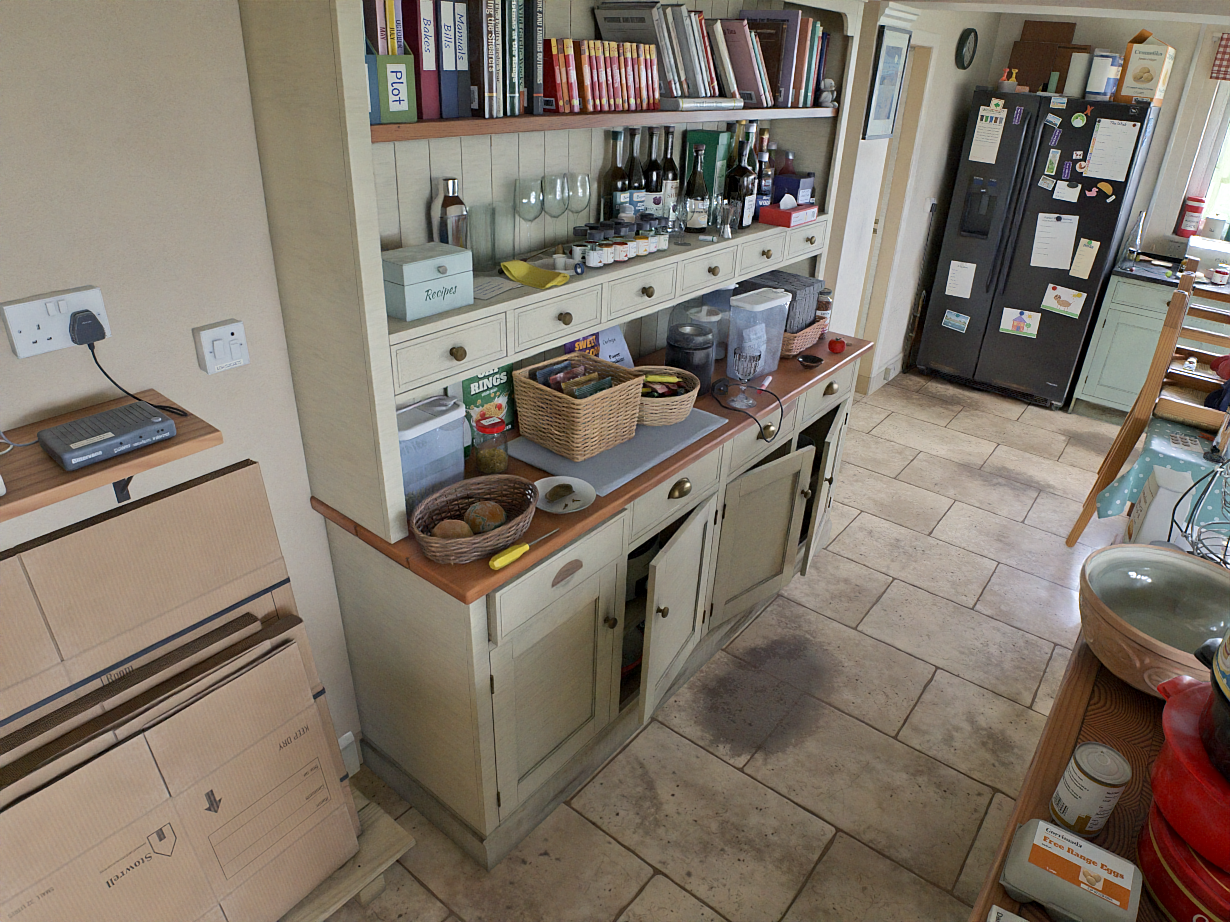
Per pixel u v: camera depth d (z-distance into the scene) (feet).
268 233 4.807
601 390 6.295
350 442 5.052
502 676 5.501
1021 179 13.924
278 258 4.841
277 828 5.273
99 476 3.617
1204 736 2.909
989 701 8.083
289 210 4.571
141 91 3.967
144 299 4.338
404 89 4.312
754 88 7.338
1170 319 8.321
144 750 4.396
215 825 4.867
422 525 5.167
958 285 15.295
